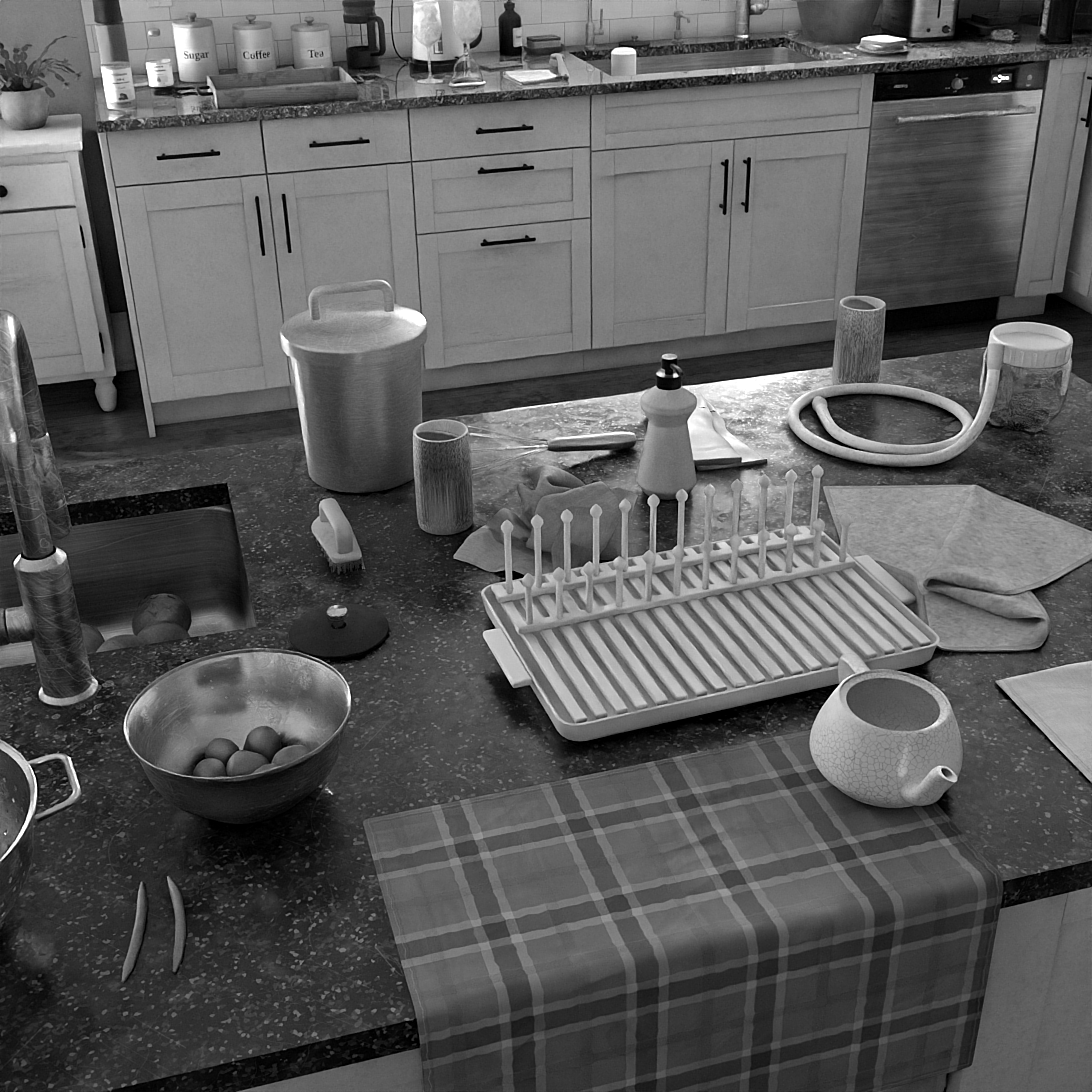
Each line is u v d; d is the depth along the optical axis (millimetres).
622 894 1127
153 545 1805
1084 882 1164
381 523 1690
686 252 4377
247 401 4276
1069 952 1273
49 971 1065
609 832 1193
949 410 1942
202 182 3862
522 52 4472
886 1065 1193
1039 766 1263
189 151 3815
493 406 4314
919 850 1167
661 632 1409
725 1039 1119
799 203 4409
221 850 1182
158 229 3894
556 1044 1067
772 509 1706
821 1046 1157
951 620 1474
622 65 4404
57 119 4156
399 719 1341
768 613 1436
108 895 1136
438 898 1126
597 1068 1092
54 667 1345
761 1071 1150
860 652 1380
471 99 3930
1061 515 1679
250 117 3786
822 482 1768
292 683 1292
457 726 1329
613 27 4577
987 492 1721
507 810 1220
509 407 4306
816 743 1222
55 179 3938
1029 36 4583
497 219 4148
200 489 1788
